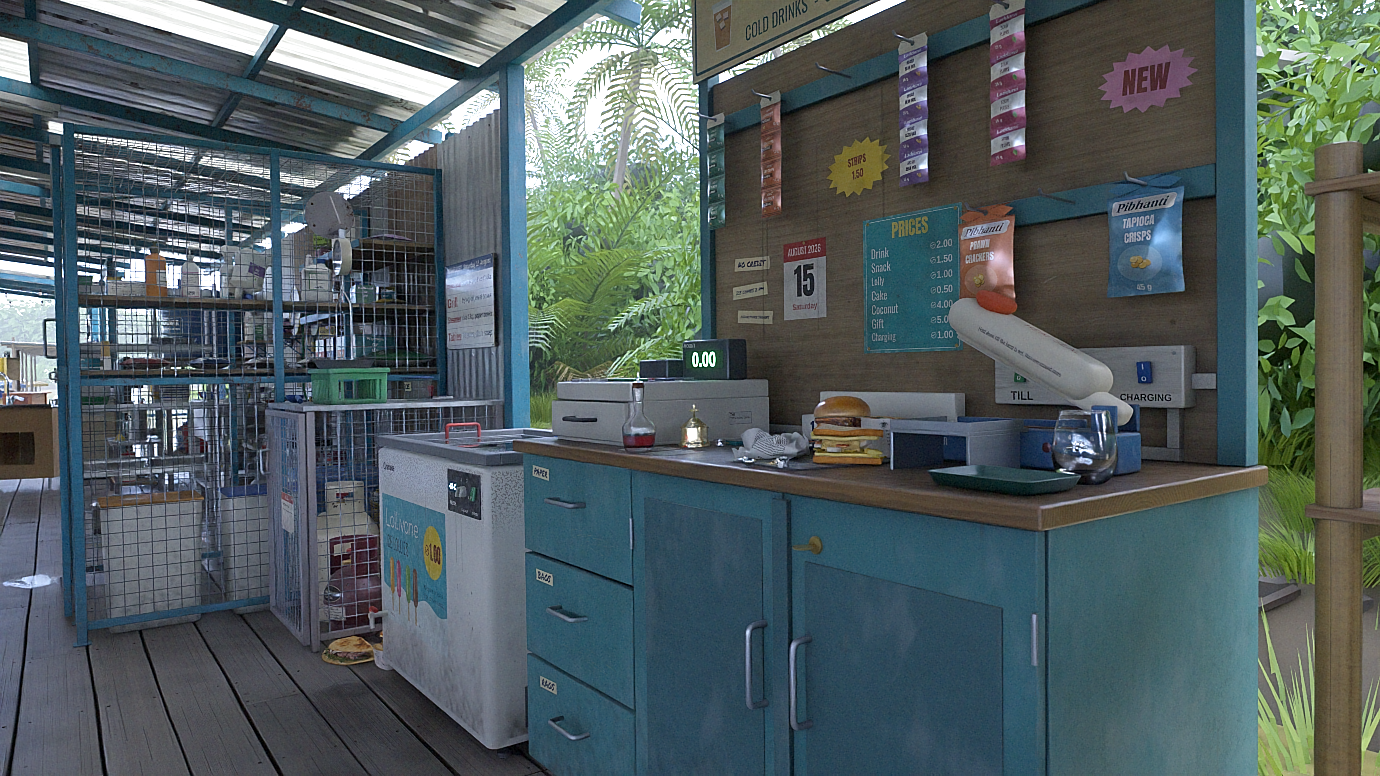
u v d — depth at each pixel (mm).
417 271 4630
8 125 5579
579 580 1934
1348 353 956
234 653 3327
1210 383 1389
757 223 2300
